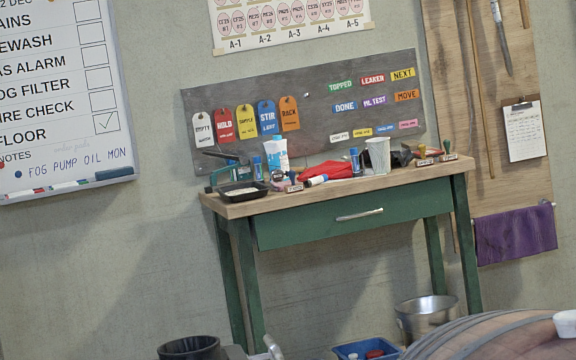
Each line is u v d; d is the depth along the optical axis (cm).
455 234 530.7
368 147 480.9
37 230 493.3
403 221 482.8
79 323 500.5
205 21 500.3
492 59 527.0
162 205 503.4
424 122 522.9
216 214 500.2
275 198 468.6
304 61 510.9
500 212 534.3
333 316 524.0
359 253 523.9
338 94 513.5
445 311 496.4
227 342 514.8
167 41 497.7
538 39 532.7
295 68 508.7
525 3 527.9
